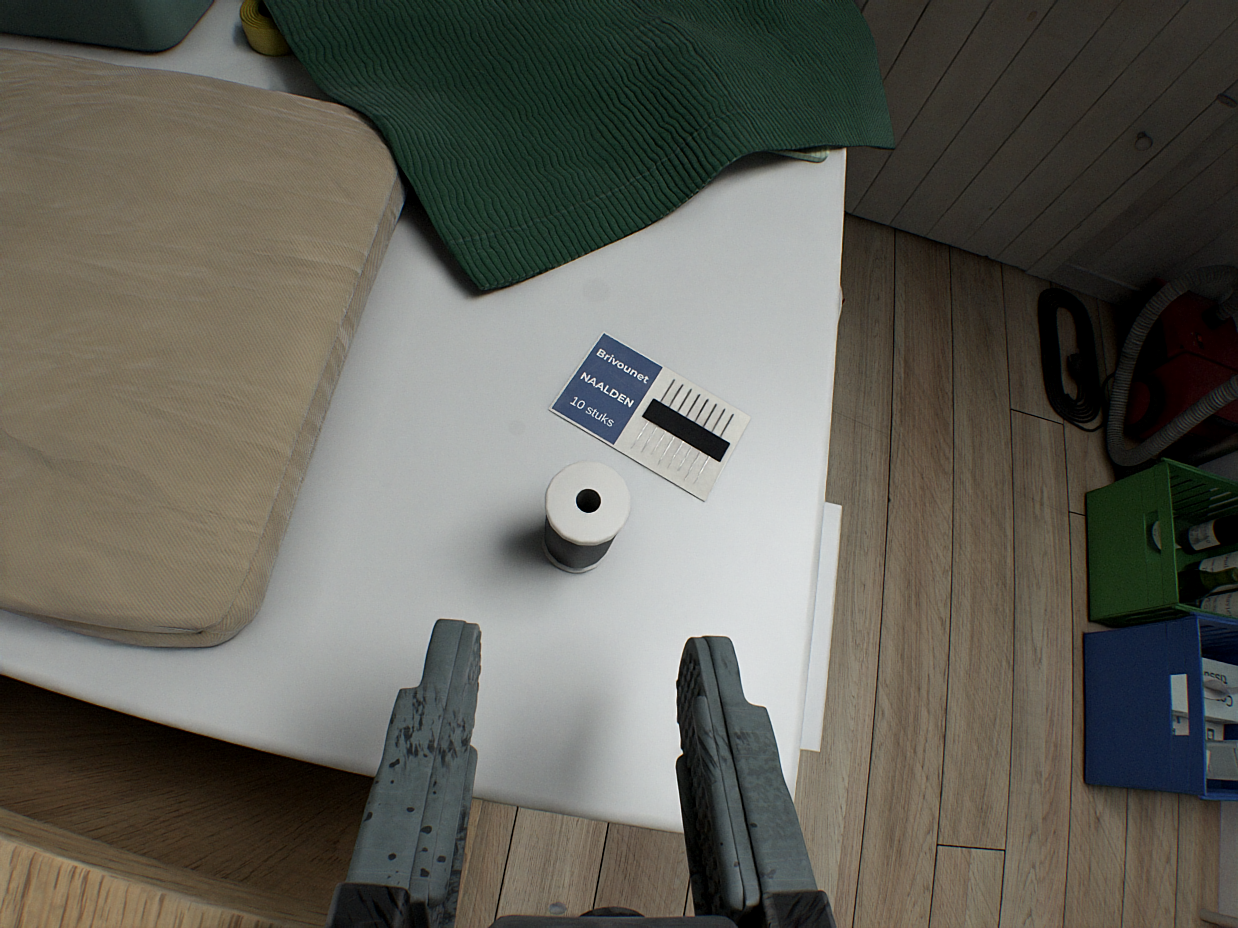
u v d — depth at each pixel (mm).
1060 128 1119
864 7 1000
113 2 265
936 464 1284
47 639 209
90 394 210
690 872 135
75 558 193
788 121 321
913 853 1036
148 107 253
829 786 1052
